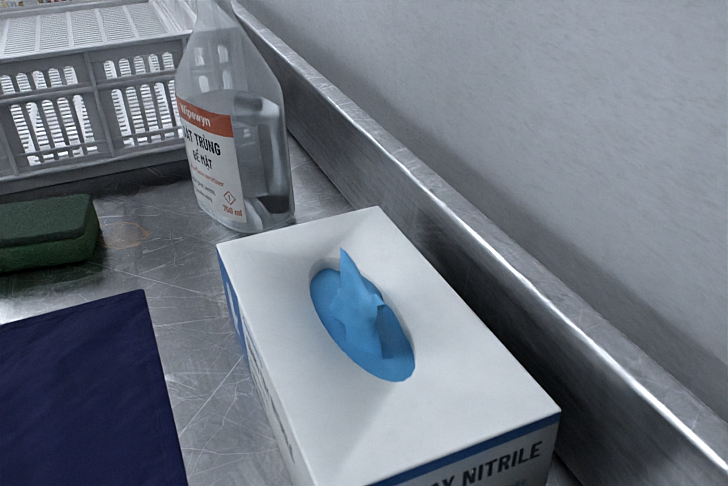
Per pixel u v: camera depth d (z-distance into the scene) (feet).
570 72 1.335
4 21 3.915
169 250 1.771
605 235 1.356
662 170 1.167
